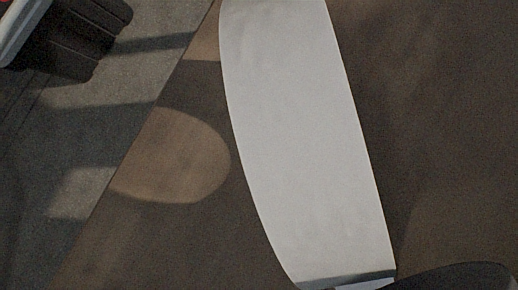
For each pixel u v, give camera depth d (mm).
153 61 848
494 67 97
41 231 872
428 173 98
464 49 99
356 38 107
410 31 103
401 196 99
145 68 852
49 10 683
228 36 52
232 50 50
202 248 112
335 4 110
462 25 100
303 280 56
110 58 880
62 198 868
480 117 96
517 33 96
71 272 122
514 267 90
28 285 863
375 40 106
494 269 56
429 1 103
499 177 93
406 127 101
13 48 665
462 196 95
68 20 733
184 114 119
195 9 836
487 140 95
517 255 90
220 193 112
